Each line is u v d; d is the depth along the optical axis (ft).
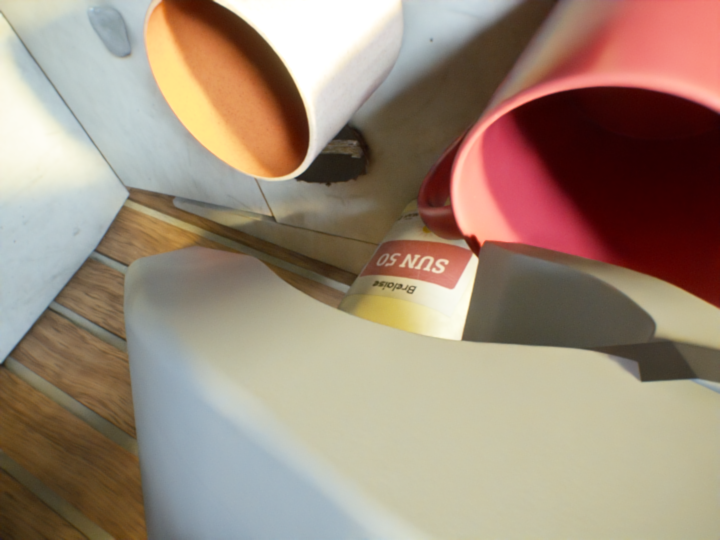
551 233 0.574
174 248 1.538
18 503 1.230
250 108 0.792
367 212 1.090
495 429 0.172
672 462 0.165
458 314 0.750
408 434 0.166
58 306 1.554
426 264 0.805
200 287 0.272
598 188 0.618
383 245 0.901
